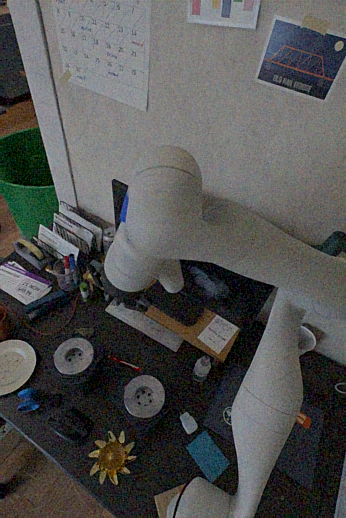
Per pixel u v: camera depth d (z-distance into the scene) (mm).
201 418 847
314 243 767
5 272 1105
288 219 763
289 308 468
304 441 811
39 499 1270
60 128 995
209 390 899
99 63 768
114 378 898
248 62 591
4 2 3106
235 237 285
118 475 745
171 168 253
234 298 802
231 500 472
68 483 1314
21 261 1156
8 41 3180
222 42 593
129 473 750
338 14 481
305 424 839
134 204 250
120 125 864
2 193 1498
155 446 793
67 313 1027
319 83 549
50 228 1285
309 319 948
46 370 794
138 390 767
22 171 1847
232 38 580
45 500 1270
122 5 649
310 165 651
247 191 776
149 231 240
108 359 934
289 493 751
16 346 921
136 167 271
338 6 475
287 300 464
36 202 1468
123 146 909
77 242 1200
